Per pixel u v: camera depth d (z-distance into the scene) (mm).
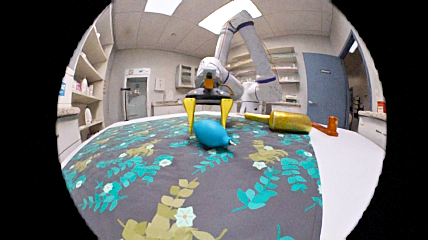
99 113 540
